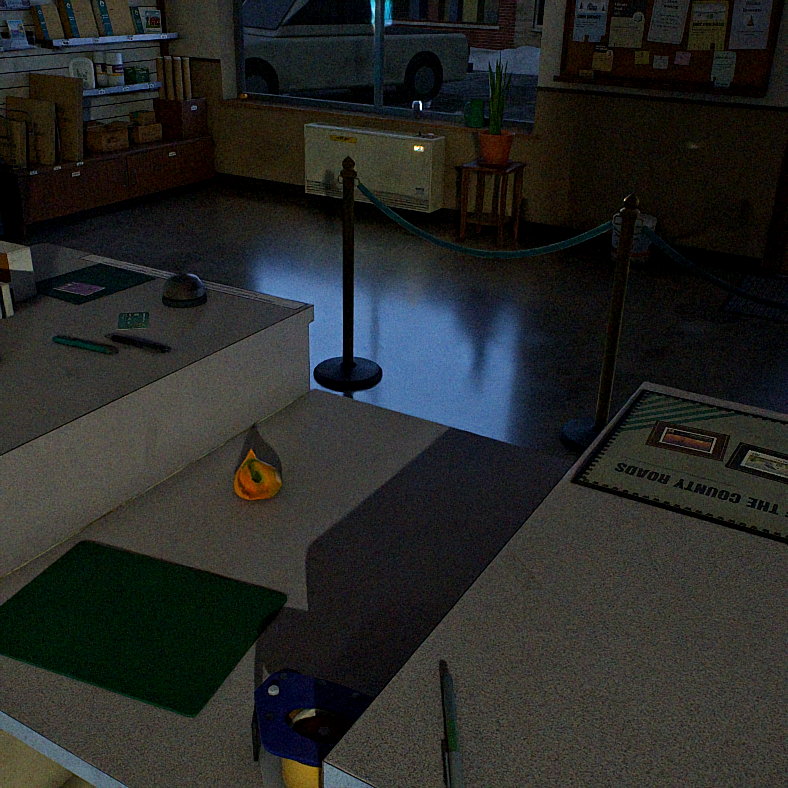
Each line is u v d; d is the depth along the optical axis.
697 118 5.591
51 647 1.116
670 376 4.224
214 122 7.553
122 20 6.870
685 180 5.761
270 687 0.972
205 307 1.728
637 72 5.664
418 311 4.958
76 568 1.263
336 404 1.767
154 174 6.992
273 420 1.699
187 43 7.403
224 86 7.399
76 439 1.305
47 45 6.406
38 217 6.162
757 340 4.671
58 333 1.590
